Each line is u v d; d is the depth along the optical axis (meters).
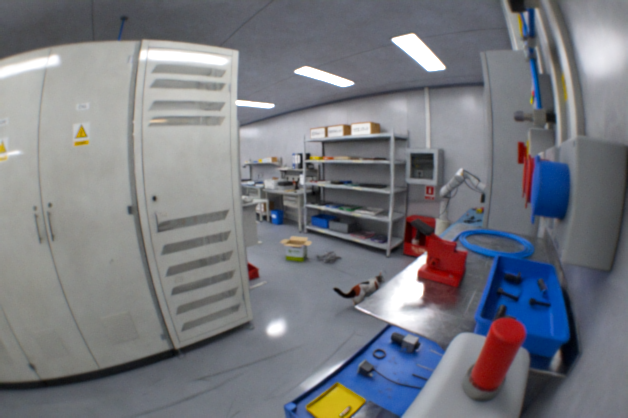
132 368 1.169
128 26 1.057
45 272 0.746
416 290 0.323
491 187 0.723
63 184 0.835
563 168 0.141
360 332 1.848
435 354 0.622
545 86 0.361
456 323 0.236
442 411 0.072
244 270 1.790
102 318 1.020
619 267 0.076
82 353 0.872
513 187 0.653
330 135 3.967
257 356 1.568
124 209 1.136
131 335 1.162
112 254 1.092
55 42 0.731
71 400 0.629
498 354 0.068
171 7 1.035
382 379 0.558
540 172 0.157
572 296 0.173
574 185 0.121
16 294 0.548
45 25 0.497
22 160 0.598
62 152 0.805
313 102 4.398
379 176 3.878
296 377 1.381
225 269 1.673
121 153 1.082
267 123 5.894
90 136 0.923
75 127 0.841
